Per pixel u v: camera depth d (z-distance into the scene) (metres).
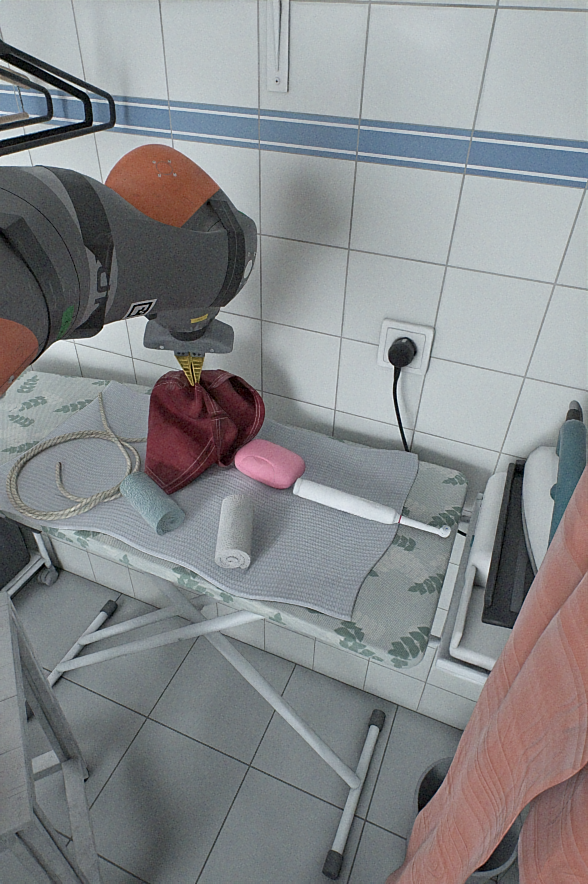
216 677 1.579
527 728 0.259
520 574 0.680
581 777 0.269
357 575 0.767
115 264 0.457
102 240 0.433
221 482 0.907
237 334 1.040
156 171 0.557
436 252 0.817
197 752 1.421
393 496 0.891
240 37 0.758
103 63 0.851
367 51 0.710
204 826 1.294
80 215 0.424
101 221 0.435
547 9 0.622
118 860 1.238
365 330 0.933
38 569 1.857
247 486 0.901
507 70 0.666
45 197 0.407
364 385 0.995
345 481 0.917
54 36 0.857
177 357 0.807
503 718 0.286
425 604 0.734
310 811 1.324
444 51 0.680
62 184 0.429
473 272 0.813
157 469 0.905
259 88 0.785
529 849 0.314
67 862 0.839
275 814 1.317
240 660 1.221
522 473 0.837
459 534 1.104
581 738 0.200
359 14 0.692
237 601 0.741
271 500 0.877
